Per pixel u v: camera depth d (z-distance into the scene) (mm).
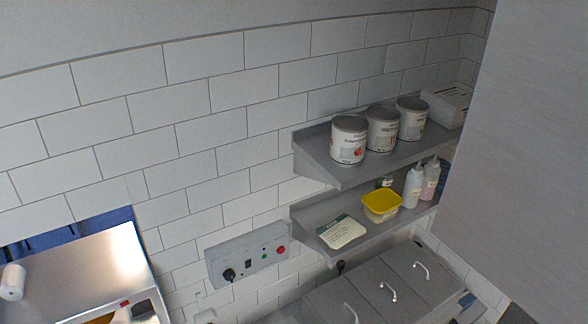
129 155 893
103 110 802
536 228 408
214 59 890
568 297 388
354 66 1151
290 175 1246
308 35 1000
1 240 799
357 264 1842
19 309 892
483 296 1700
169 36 803
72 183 842
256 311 1566
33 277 985
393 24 1147
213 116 971
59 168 806
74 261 1049
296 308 1661
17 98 681
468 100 1249
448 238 538
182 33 816
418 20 1199
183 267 1194
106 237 1139
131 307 1543
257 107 1033
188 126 945
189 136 961
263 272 1446
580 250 364
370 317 1351
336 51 1082
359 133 995
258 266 1313
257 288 1480
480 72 417
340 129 996
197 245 1177
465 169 478
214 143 1016
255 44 929
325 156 1094
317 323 1374
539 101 365
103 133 828
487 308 1667
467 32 1377
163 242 1093
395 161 1086
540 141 377
